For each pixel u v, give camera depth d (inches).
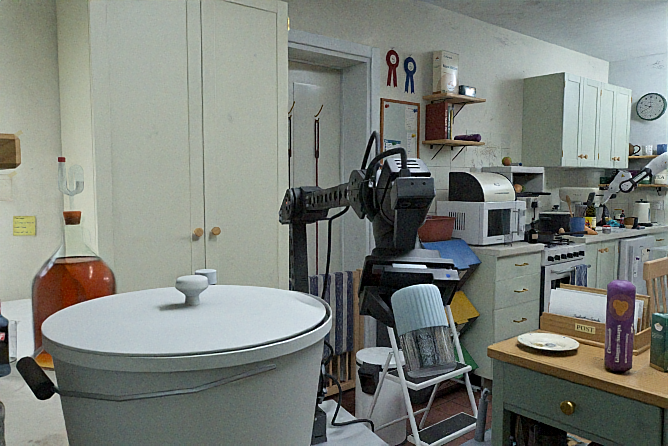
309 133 126.82
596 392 45.27
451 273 24.19
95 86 70.51
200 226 81.34
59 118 84.05
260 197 88.16
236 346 17.16
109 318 19.89
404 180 22.69
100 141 71.35
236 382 17.45
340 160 133.04
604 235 155.55
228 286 26.69
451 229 125.06
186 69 78.65
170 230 78.63
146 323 19.16
